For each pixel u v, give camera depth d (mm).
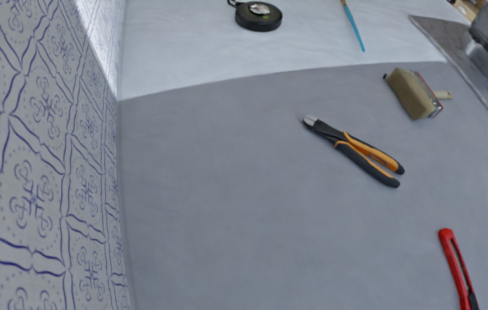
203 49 463
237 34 493
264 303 260
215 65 441
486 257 287
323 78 443
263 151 358
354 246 297
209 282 269
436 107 392
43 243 132
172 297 257
